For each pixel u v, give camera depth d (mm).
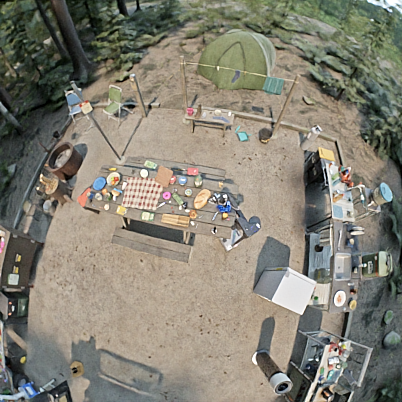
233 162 3434
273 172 3362
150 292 2474
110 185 2331
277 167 3412
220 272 2629
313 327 2182
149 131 3763
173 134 3717
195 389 1772
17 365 1280
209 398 1686
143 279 2551
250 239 2842
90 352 1917
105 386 1632
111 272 2566
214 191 2355
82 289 2399
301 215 3010
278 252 2749
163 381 1820
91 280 2481
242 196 3148
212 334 2221
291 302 1691
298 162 3482
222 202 1911
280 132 3817
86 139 3728
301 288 1752
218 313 2365
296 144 3687
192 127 3575
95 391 1534
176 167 2860
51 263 2524
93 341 2022
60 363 1674
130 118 3966
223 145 3602
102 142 3664
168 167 2863
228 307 2404
